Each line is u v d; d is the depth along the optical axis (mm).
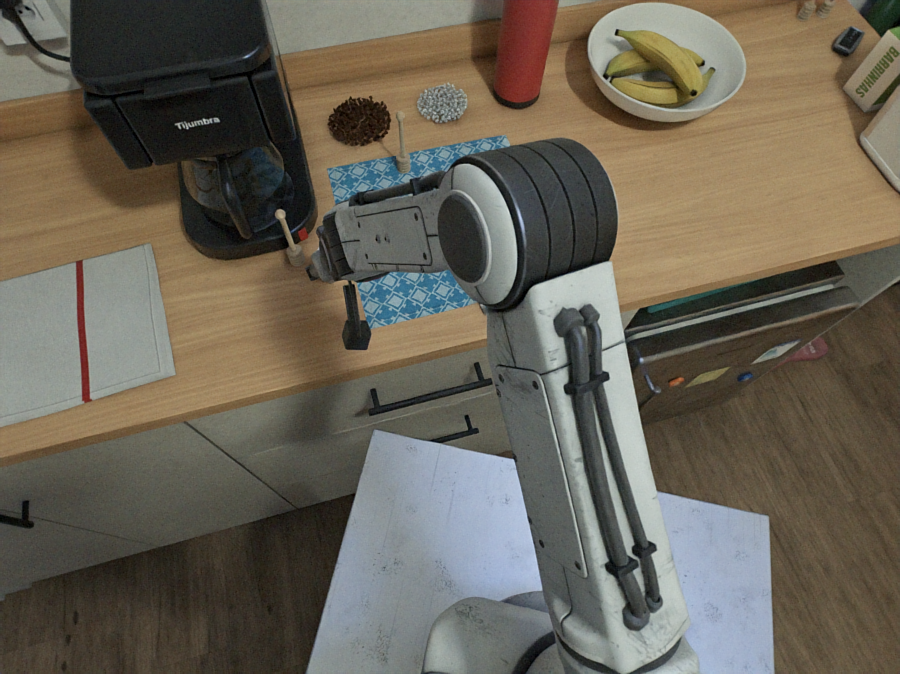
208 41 534
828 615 1425
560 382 241
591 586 260
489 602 445
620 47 946
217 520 1311
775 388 1688
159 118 560
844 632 1409
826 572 1469
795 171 882
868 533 1513
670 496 661
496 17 938
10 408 689
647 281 790
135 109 544
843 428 1638
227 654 1364
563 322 234
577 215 233
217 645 1372
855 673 1371
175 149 598
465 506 652
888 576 1467
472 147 890
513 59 848
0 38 762
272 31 660
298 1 827
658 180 870
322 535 1485
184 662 1355
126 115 548
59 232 808
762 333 1077
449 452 679
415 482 663
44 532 1035
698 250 815
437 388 929
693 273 798
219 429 829
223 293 770
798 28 1030
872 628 1414
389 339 745
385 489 658
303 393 797
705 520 650
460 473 668
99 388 702
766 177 876
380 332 749
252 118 590
